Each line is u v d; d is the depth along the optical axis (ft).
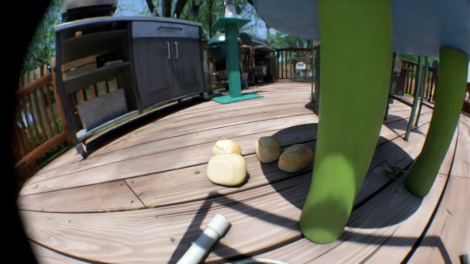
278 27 0.890
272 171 1.322
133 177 1.237
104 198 0.863
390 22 0.235
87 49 1.393
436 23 0.224
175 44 3.211
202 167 1.407
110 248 0.482
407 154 1.363
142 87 2.707
